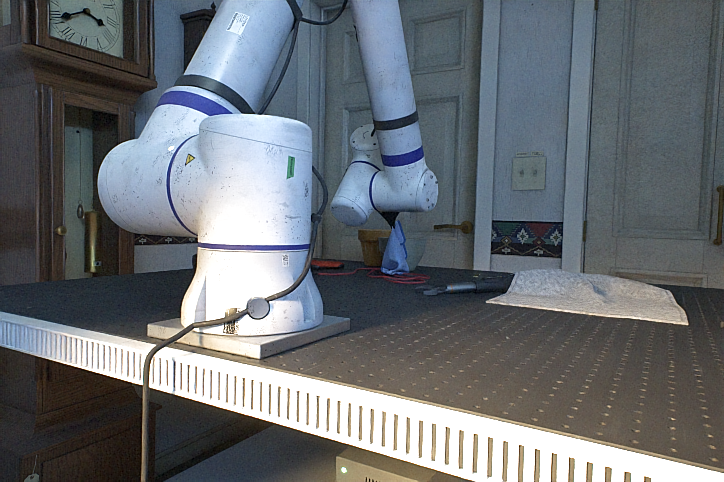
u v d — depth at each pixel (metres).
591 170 1.756
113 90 1.569
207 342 0.655
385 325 0.827
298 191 0.698
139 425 1.664
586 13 1.740
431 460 0.459
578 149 1.762
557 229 1.815
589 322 0.900
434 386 0.532
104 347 0.699
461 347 0.697
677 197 1.637
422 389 0.521
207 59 0.852
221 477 1.580
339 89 2.380
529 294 1.194
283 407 0.540
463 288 1.198
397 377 0.558
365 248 1.836
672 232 1.646
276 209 0.675
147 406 0.596
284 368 0.581
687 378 0.588
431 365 0.608
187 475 1.588
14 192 1.460
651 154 1.670
